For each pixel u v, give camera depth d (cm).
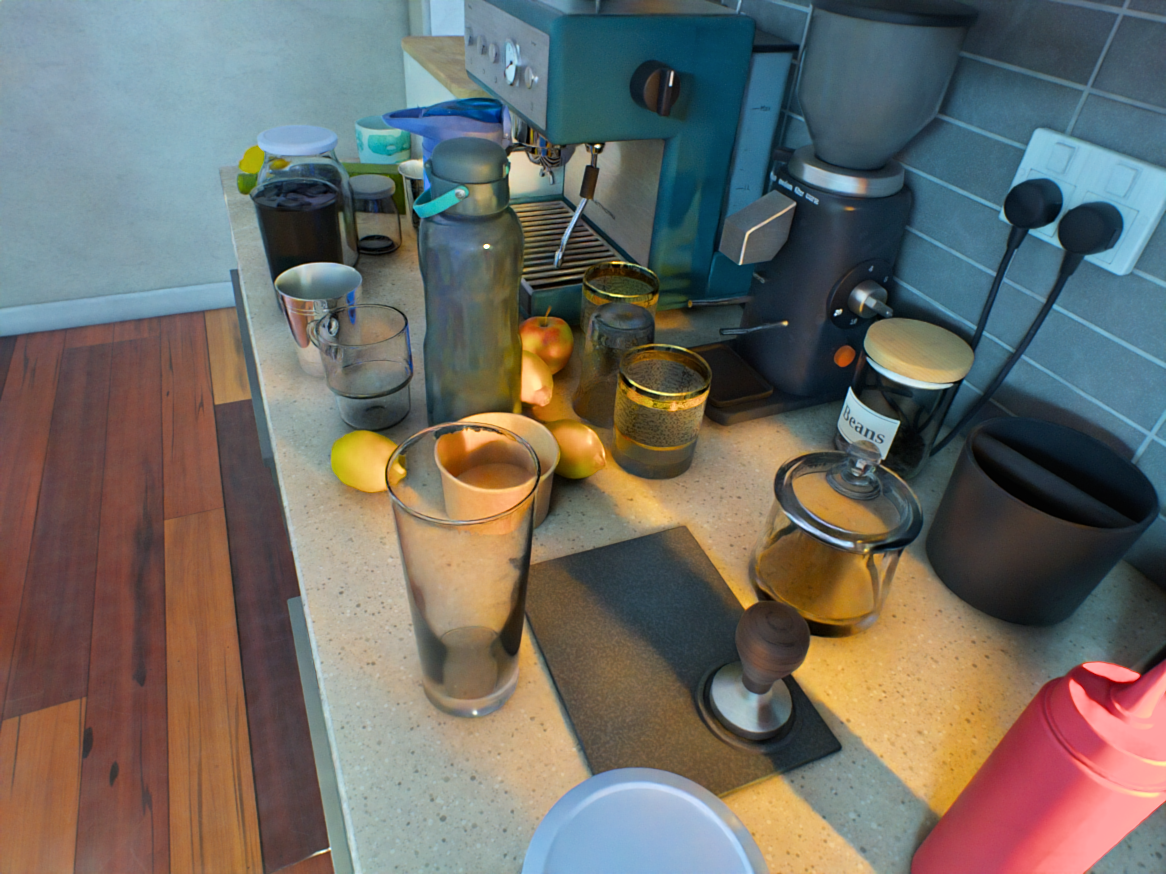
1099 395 59.6
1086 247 55.2
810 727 46.0
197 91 219.8
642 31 66.5
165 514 179.2
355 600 52.0
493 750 44.0
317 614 50.8
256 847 121.8
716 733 45.0
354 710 45.4
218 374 226.7
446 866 38.8
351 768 42.5
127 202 229.0
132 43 207.0
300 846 122.4
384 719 45.1
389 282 90.0
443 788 42.0
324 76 231.2
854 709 47.8
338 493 60.3
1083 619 55.2
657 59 68.6
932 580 57.2
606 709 46.1
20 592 158.4
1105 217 54.0
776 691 46.3
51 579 161.7
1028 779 31.0
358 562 54.7
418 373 74.9
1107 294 57.5
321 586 52.7
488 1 76.1
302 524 57.4
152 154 224.3
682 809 26.2
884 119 73.4
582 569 55.0
